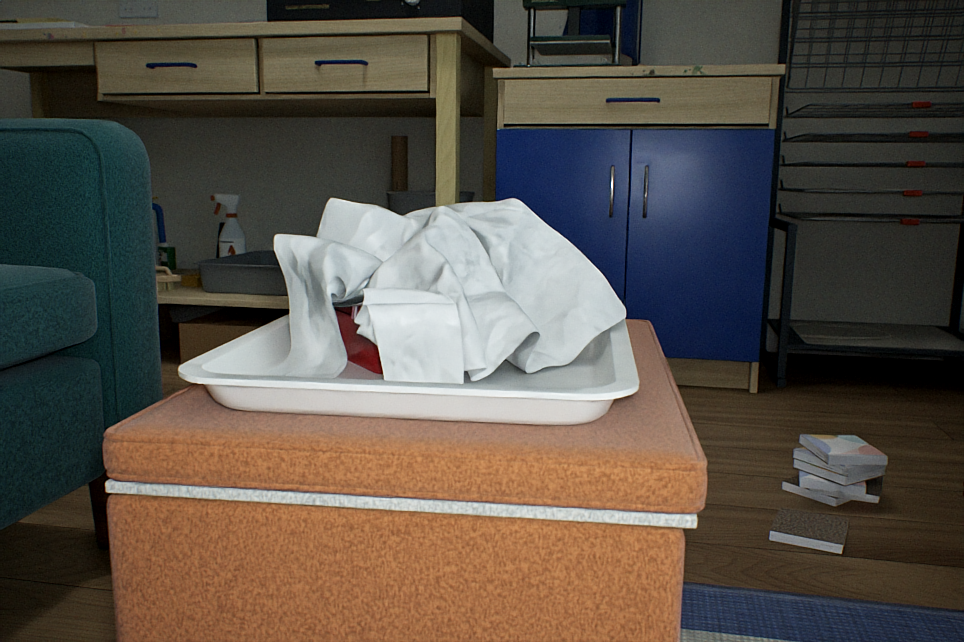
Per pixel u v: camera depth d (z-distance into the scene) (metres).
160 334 2.686
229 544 0.549
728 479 1.510
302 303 0.688
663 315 2.120
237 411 0.593
